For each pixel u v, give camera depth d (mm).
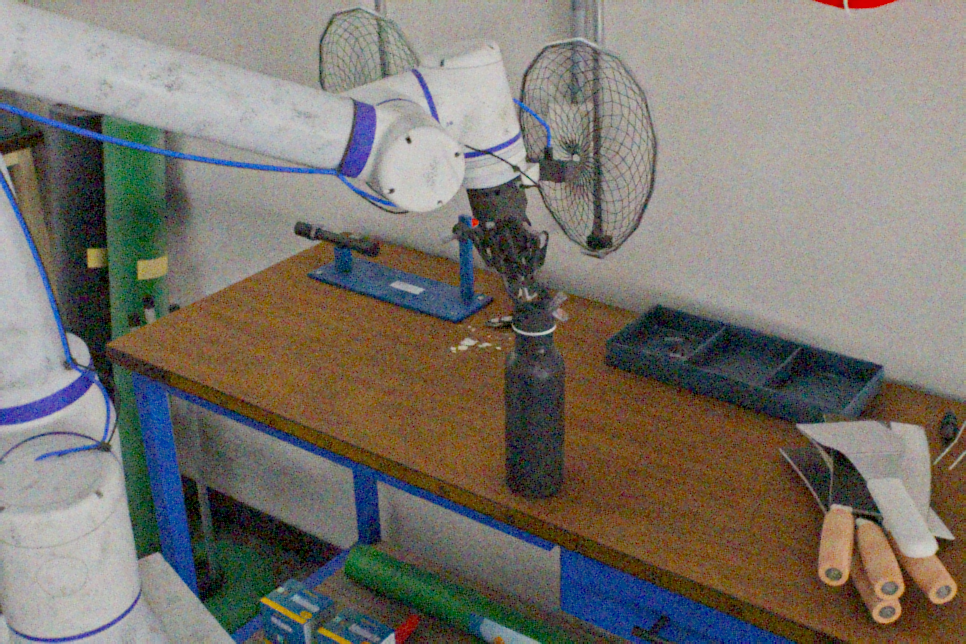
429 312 1955
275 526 2814
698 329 1857
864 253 1707
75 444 1450
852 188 1681
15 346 1453
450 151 1364
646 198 1798
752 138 1742
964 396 1700
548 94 1922
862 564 1324
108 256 2551
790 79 1675
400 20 2042
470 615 2225
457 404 1708
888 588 1254
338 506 2661
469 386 1752
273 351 1861
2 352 1451
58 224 2572
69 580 1368
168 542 2054
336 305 2000
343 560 2473
